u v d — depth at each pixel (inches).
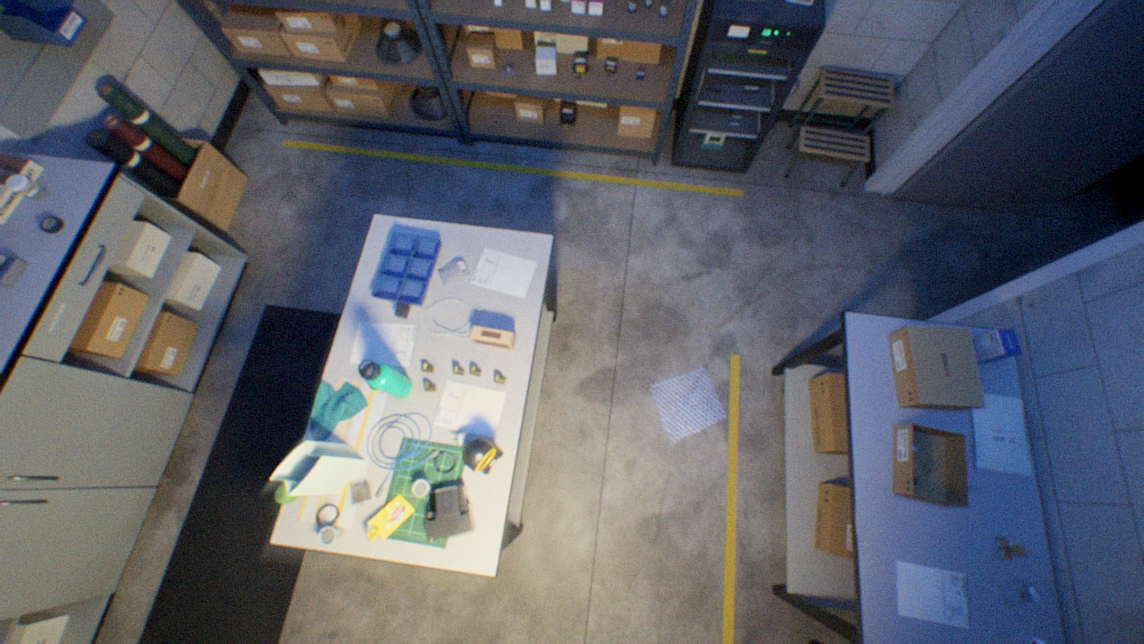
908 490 56.11
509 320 63.79
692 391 94.58
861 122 113.47
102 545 76.89
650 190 110.09
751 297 101.22
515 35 95.30
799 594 76.55
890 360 64.30
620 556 84.80
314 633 80.96
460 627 81.22
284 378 95.42
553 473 89.48
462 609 82.11
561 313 100.09
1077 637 53.16
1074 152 92.13
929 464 59.23
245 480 89.01
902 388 61.78
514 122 110.77
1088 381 55.42
